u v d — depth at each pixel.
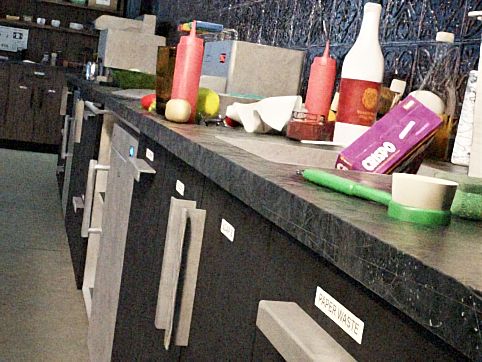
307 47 2.789
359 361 0.601
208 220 1.124
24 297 3.334
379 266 0.540
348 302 0.632
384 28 2.172
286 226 0.734
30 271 3.752
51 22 8.773
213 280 1.059
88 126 3.511
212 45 2.354
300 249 0.751
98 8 8.634
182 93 1.627
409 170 1.198
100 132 3.099
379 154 1.092
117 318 1.929
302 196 0.715
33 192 5.958
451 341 0.443
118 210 2.157
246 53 2.132
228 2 4.011
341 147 1.567
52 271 3.808
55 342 2.854
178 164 1.386
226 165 0.975
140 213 1.752
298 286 0.746
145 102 1.955
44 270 3.805
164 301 1.226
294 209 0.718
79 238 3.322
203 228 1.148
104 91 3.007
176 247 1.218
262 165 0.955
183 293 1.155
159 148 1.599
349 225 0.596
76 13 8.822
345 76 1.578
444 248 0.544
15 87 8.339
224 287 1.002
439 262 0.489
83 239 3.145
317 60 1.686
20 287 3.470
